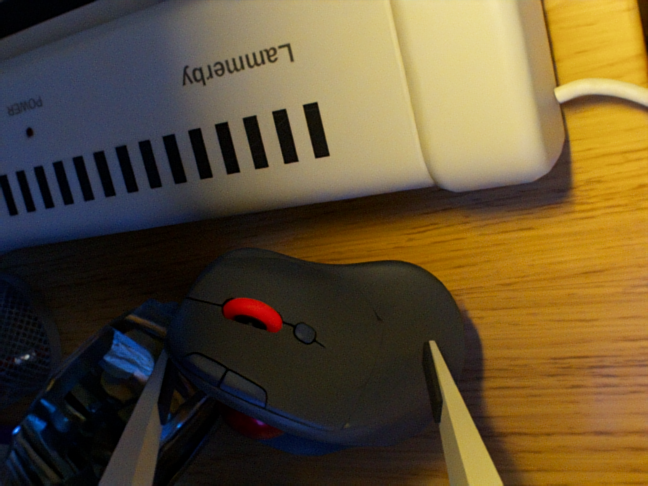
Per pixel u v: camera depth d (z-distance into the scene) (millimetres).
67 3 339
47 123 321
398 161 258
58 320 454
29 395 490
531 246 314
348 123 261
